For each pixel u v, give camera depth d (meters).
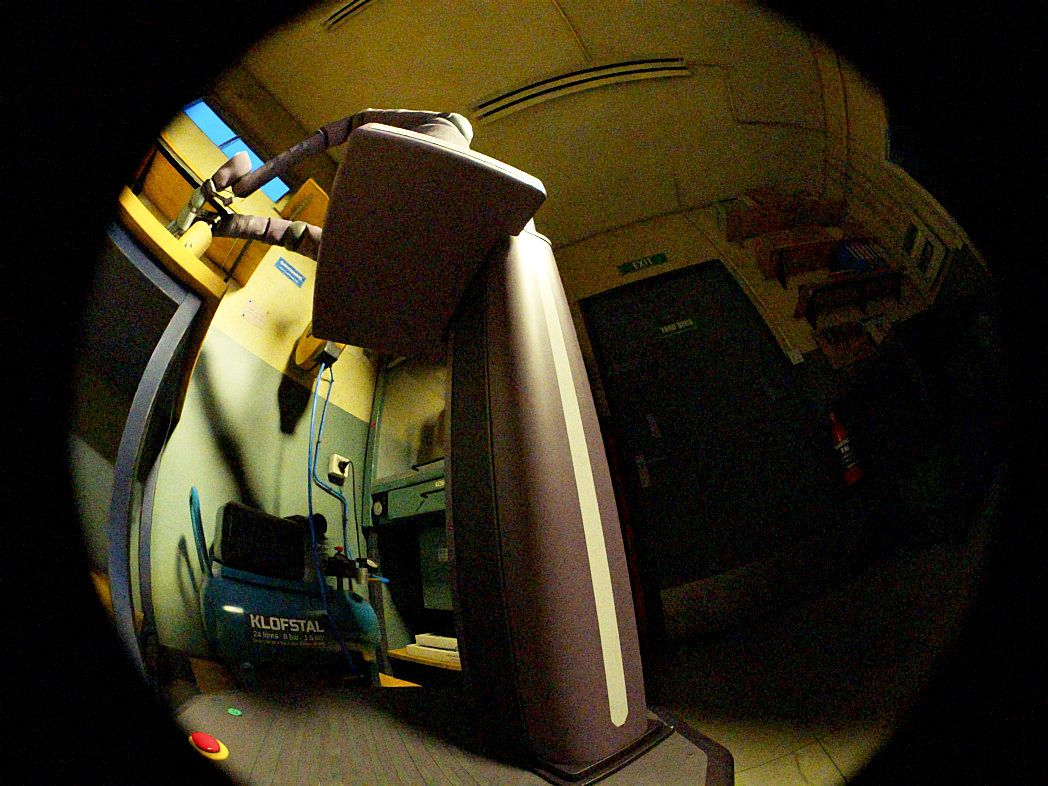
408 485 1.108
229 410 0.675
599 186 1.864
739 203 1.532
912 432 0.765
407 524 1.109
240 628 0.317
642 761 0.137
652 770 0.118
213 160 0.360
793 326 1.339
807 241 1.214
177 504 0.396
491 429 0.333
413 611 1.209
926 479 0.452
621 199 1.969
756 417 1.314
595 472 0.297
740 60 0.618
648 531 1.338
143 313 0.147
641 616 1.062
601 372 1.726
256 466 0.747
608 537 0.268
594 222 2.161
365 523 1.127
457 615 0.344
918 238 0.545
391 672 0.865
